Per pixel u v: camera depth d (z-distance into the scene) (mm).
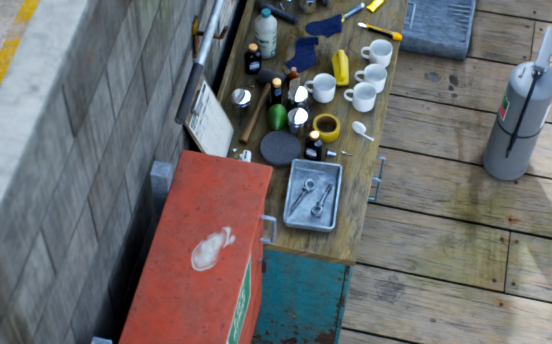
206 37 3370
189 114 3577
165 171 3027
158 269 2936
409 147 4935
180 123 3214
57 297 2480
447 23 5346
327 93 3932
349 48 4133
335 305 3950
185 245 2980
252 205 3059
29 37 2186
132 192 3015
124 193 2925
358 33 4176
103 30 2428
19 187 2075
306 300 3968
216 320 2856
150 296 2890
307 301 3973
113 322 3105
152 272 2931
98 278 2827
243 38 4106
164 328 2839
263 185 3098
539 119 4480
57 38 2187
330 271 3747
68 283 2547
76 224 2530
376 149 3872
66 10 2230
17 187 2025
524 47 5289
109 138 2670
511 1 5457
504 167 4773
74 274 2584
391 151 4921
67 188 2388
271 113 3875
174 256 2960
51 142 2213
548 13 5416
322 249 3634
